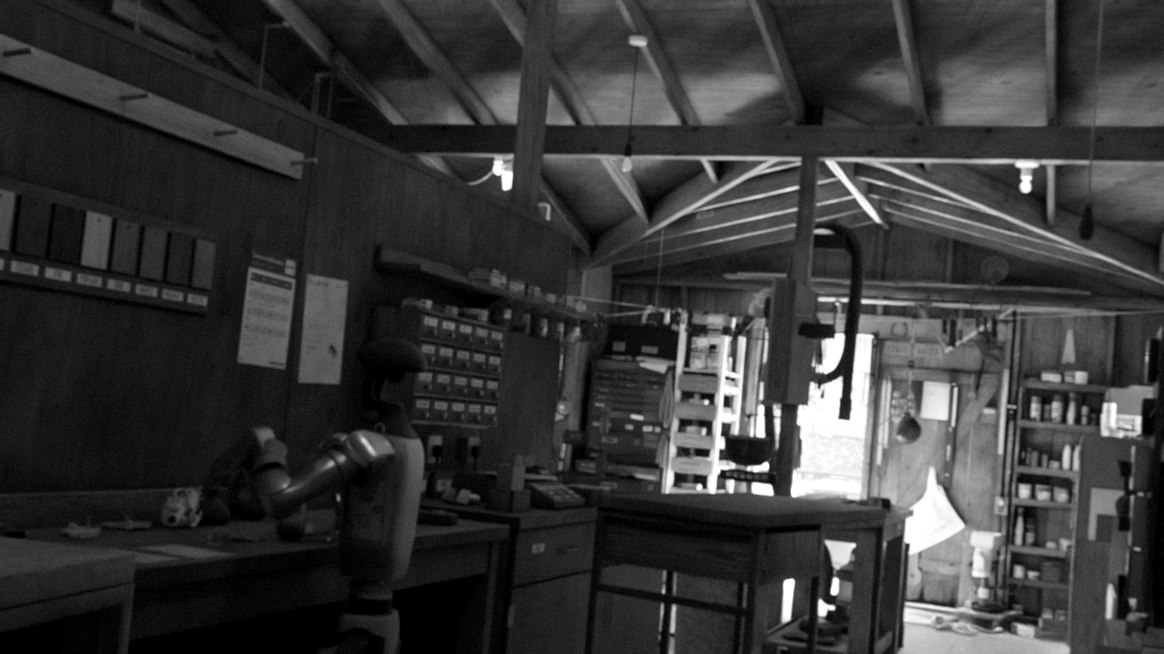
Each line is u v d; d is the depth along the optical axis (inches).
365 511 99.10
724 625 244.48
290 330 135.40
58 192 103.14
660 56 268.50
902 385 382.07
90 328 108.15
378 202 150.39
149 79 112.89
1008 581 362.71
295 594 101.99
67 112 104.17
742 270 405.07
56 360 104.80
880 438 382.47
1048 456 364.95
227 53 299.14
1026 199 303.06
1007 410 367.66
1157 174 283.53
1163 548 131.18
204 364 122.50
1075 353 367.30
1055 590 363.73
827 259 395.58
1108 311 365.10
